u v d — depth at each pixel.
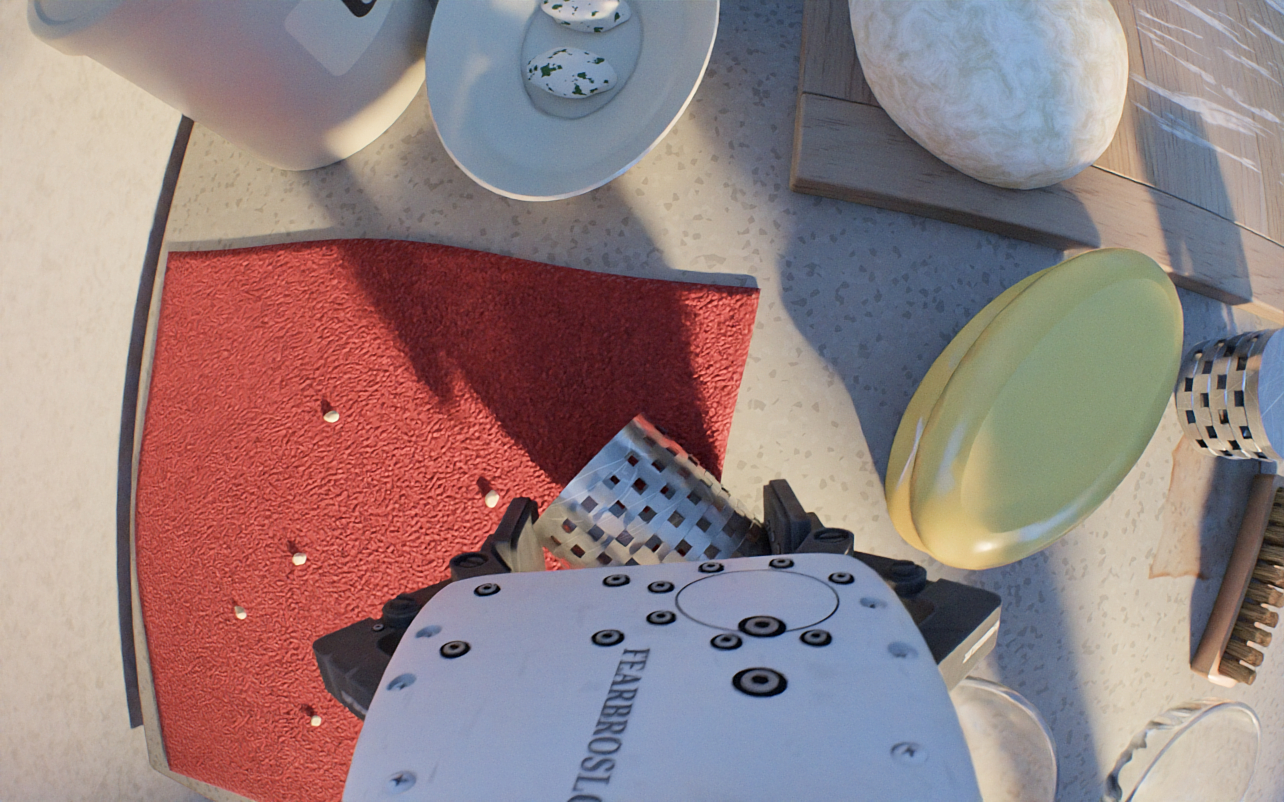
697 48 0.227
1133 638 0.241
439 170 0.259
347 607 0.256
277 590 0.258
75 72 0.193
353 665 0.140
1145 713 0.240
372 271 0.258
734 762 0.080
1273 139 0.221
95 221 0.236
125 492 0.286
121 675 0.275
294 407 0.259
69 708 0.228
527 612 0.129
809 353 0.251
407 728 0.093
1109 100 0.178
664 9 0.242
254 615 0.259
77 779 0.222
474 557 0.183
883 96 0.214
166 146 0.275
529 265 0.254
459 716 0.095
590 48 0.250
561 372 0.253
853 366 0.250
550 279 0.254
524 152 0.242
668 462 0.208
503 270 0.255
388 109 0.249
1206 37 0.224
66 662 0.231
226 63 0.165
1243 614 0.218
